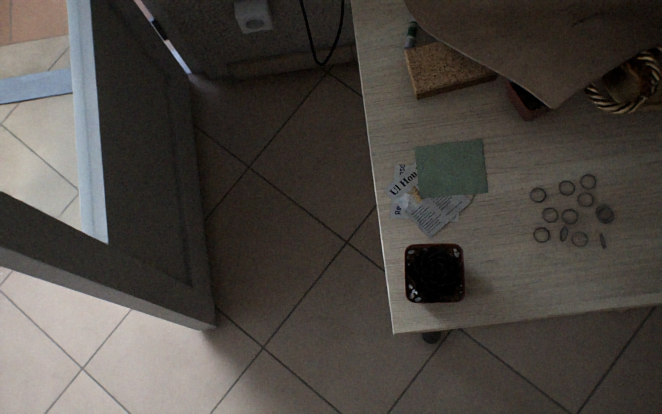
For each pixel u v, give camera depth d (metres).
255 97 1.837
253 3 1.524
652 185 0.900
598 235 0.894
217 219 1.768
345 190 1.740
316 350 1.653
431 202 0.933
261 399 1.642
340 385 1.625
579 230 0.899
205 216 1.775
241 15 1.520
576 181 0.915
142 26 1.544
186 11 1.548
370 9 1.018
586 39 0.879
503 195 0.923
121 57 1.414
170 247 1.497
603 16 0.913
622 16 0.919
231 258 1.738
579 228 0.899
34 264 0.921
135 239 1.304
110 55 1.318
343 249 1.704
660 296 0.865
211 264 1.741
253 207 1.763
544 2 0.972
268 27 1.569
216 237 1.757
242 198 1.773
